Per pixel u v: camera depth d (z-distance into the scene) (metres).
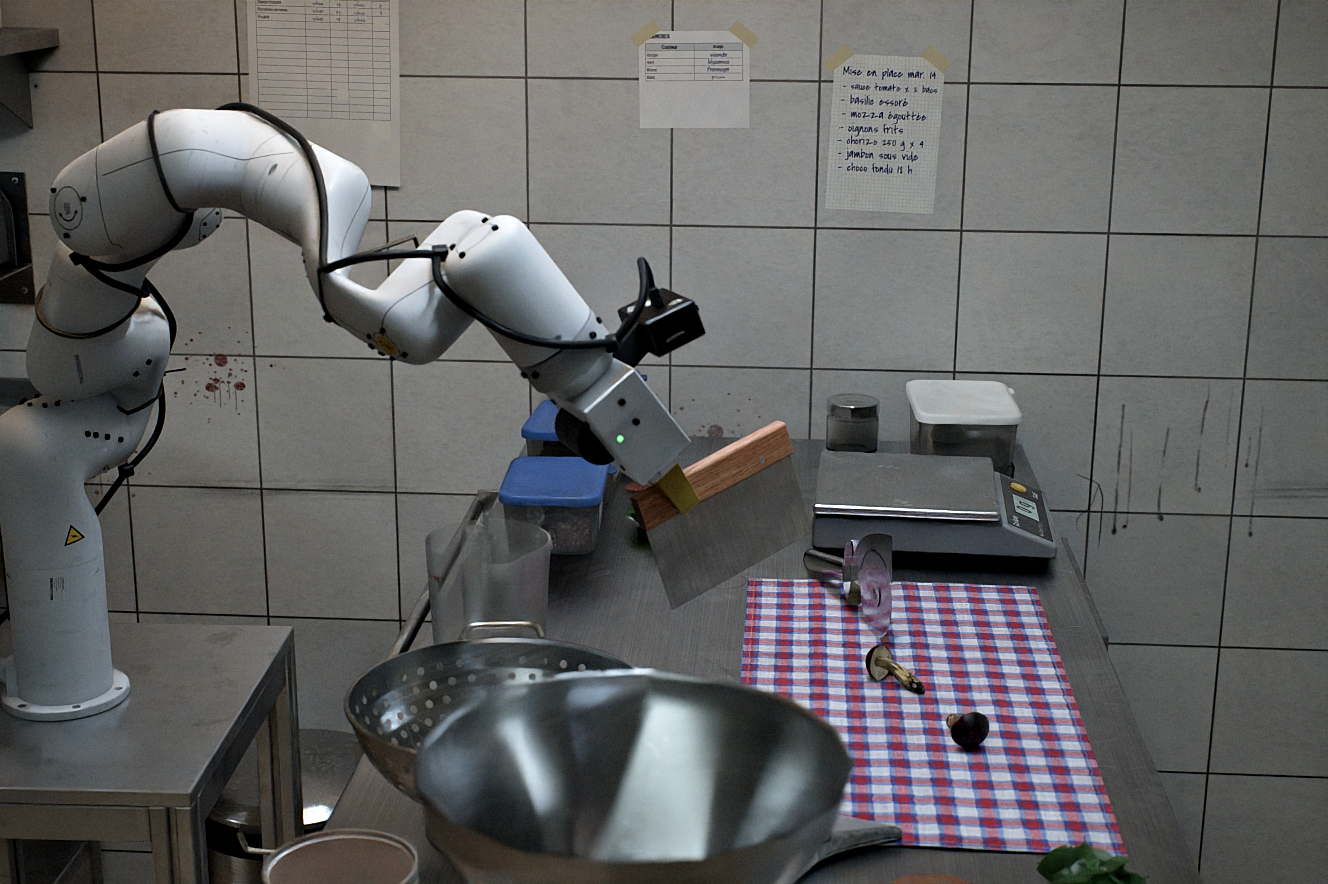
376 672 1.548
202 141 1.570
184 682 1.963
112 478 2.761
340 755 2.673
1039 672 1.843
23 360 2.721
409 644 2.066
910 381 2.575
